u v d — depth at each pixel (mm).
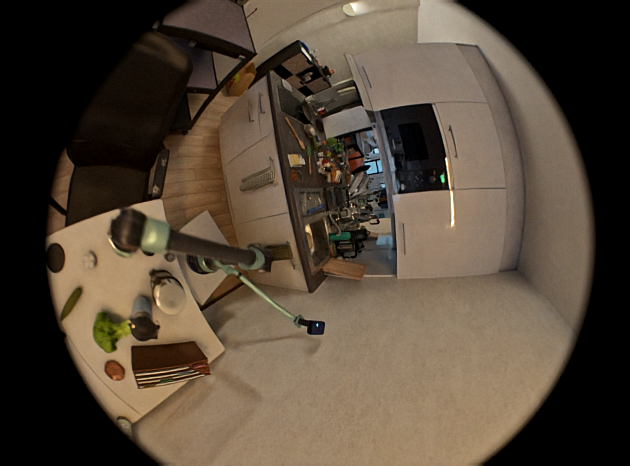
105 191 236
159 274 337
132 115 159
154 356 245
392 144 799
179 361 296
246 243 1348
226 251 248
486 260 695
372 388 380
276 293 1212
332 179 1385
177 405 236
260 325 838
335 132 1468
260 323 858
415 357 447
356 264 1332
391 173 869
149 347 269
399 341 555
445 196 751
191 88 416
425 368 381
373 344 584
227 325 846
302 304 1011
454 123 558
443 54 334
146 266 348
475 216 680
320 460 149
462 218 731
